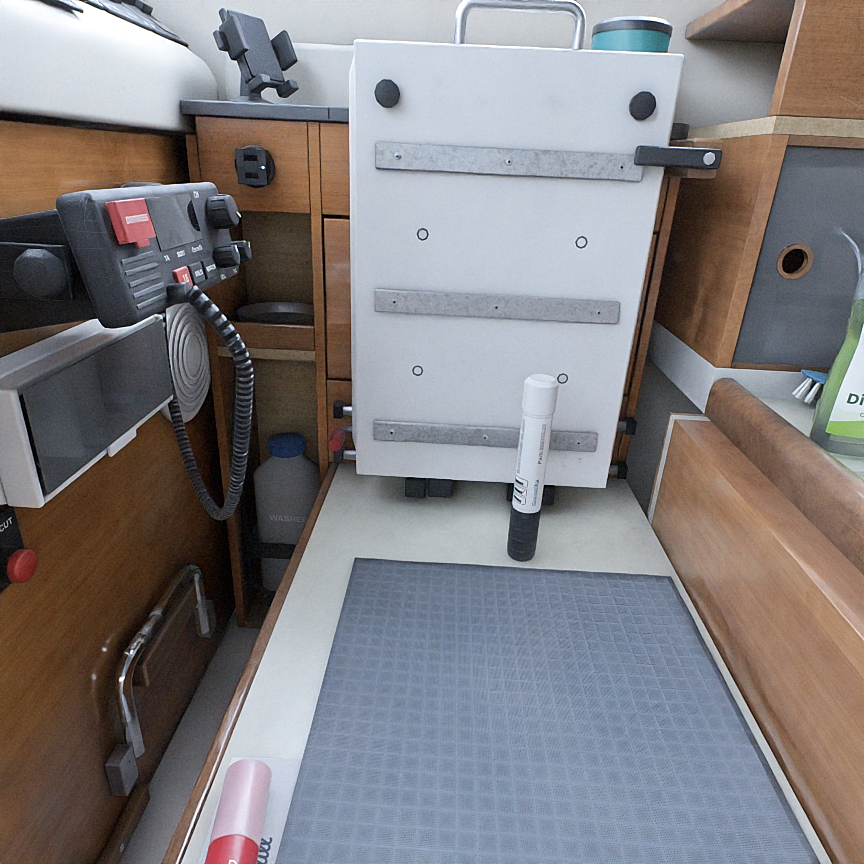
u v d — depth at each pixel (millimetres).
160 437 663
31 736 474
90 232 311
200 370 717
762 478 525
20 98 402
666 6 719
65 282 313
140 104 554
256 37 668
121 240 322
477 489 750
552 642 508
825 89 535
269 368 876
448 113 538
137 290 336
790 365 636
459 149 544
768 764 410
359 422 661
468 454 671
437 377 637
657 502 680
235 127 637
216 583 858
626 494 755
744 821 374
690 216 730
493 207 568
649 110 524
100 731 574
